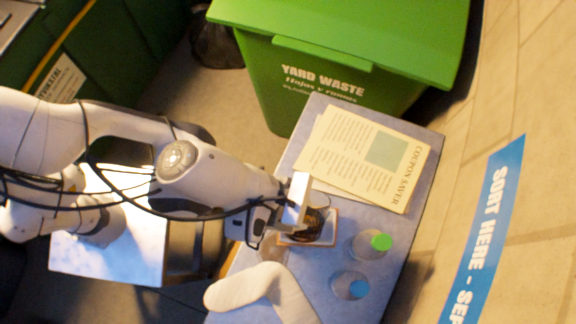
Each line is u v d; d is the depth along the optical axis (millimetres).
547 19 462
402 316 639
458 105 872
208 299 758
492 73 680
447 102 1002
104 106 506
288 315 739
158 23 1625
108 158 1773
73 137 438
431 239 693
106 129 510
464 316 406
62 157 429
